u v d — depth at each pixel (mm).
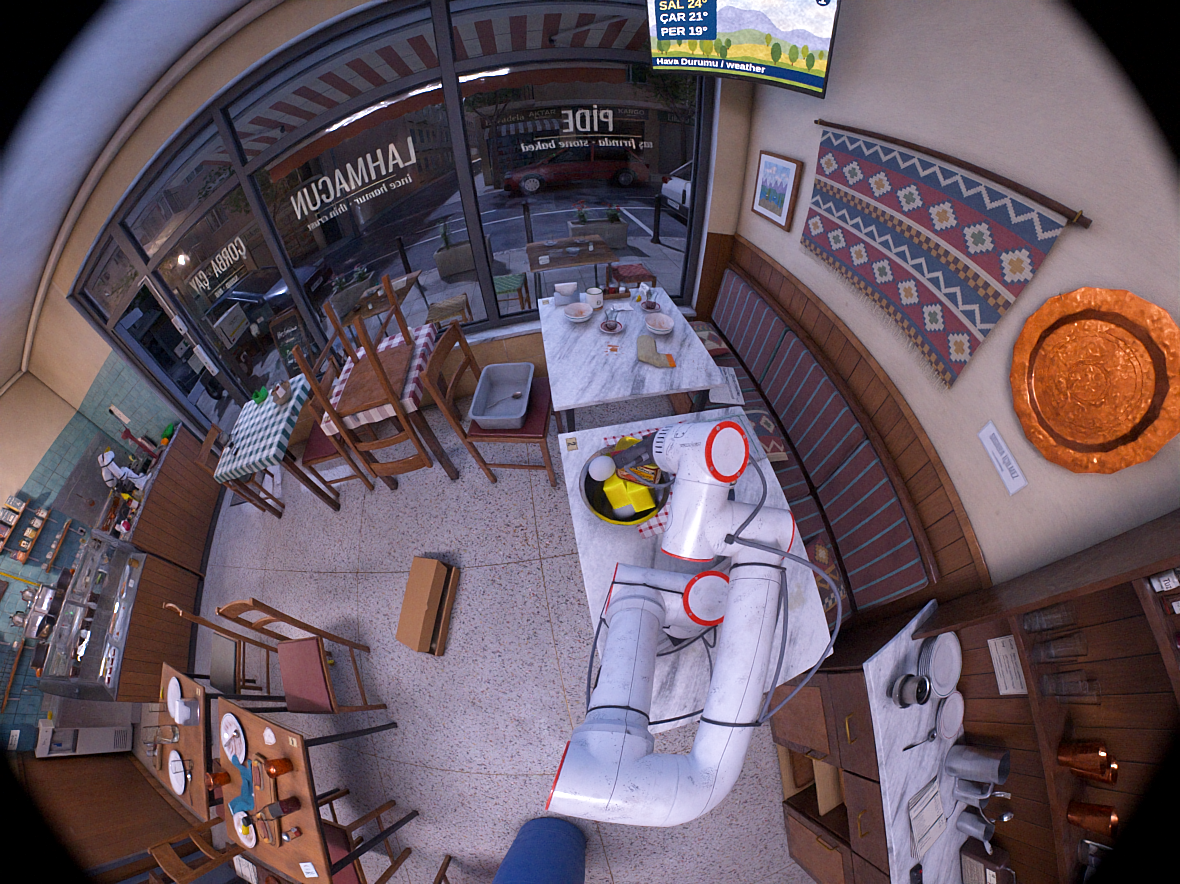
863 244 664
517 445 2029
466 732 1073
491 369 1622
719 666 320
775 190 968
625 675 392
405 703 1125
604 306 1558
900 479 752
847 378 1014
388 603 1456
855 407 945
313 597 1407
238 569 1405
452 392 1447
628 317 1496
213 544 1485
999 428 322
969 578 403
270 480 1923
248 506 1760
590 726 303
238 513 1710
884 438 850
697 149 1080
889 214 481
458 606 1479
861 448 928
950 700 287
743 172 1122
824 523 1240
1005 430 301
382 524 1733
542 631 1417
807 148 655
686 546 405
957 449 492
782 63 342
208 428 1563
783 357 1342
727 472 402
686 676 676
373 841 364
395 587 1514
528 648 1366
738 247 1513
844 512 1035
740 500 956
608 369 1289
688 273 1783
